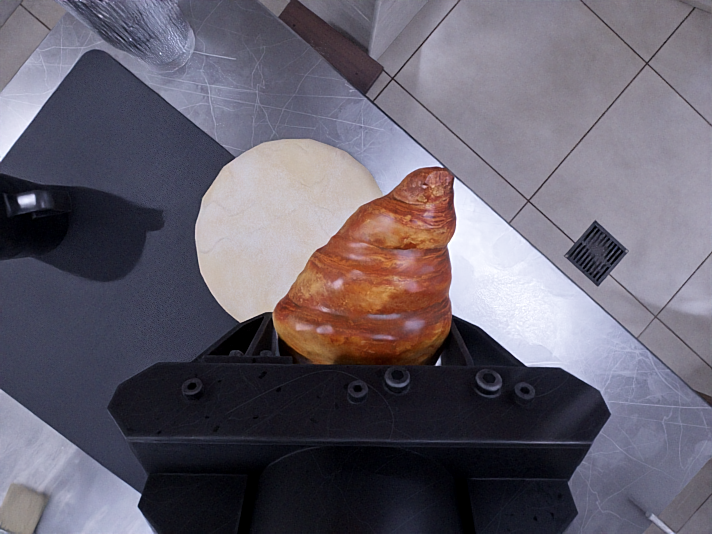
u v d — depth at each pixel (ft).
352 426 0.328
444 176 0.468
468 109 4.310
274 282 1.341
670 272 4.477
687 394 1.579
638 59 4.330
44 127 1.443
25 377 1.492
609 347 1.559
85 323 1.487
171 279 1.487
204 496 0.393
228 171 1.357
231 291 1.363
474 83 4.296
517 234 1.523
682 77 4.356
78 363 1.495
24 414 1.509
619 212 4.421
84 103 1.442
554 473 0.399
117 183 1.462
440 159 4.332
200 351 1.506
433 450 0.379
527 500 0.391
